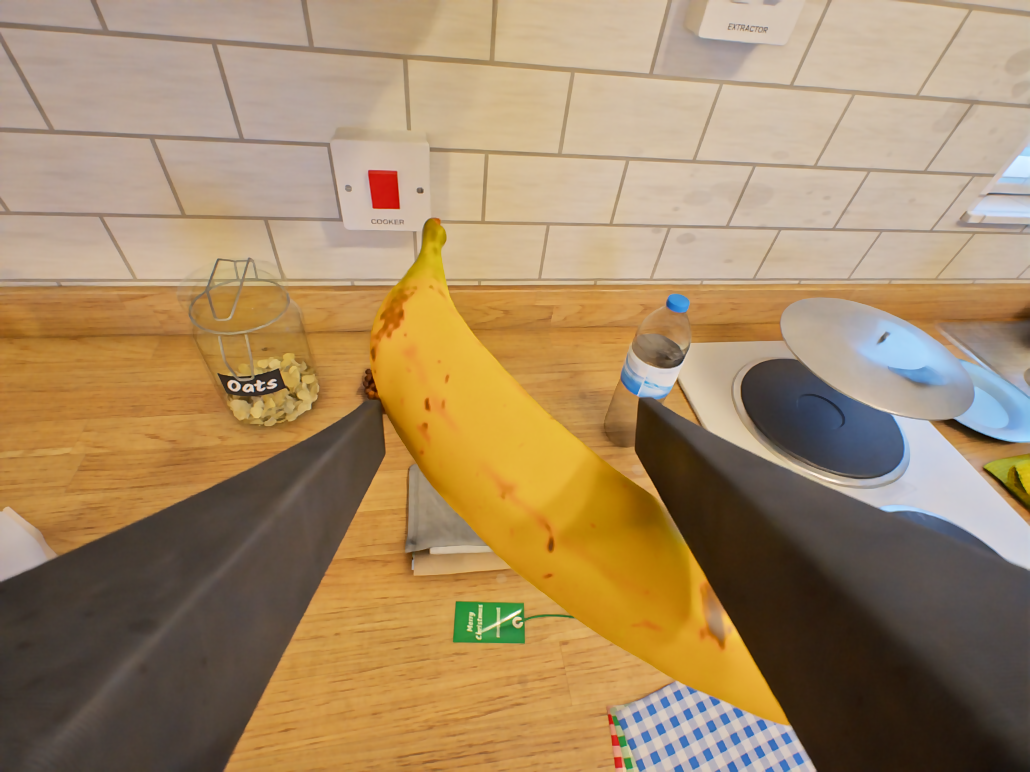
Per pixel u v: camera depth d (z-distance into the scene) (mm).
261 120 422
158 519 61
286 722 313
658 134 484
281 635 64
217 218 478
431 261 141
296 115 423
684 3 407
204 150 433
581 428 515
